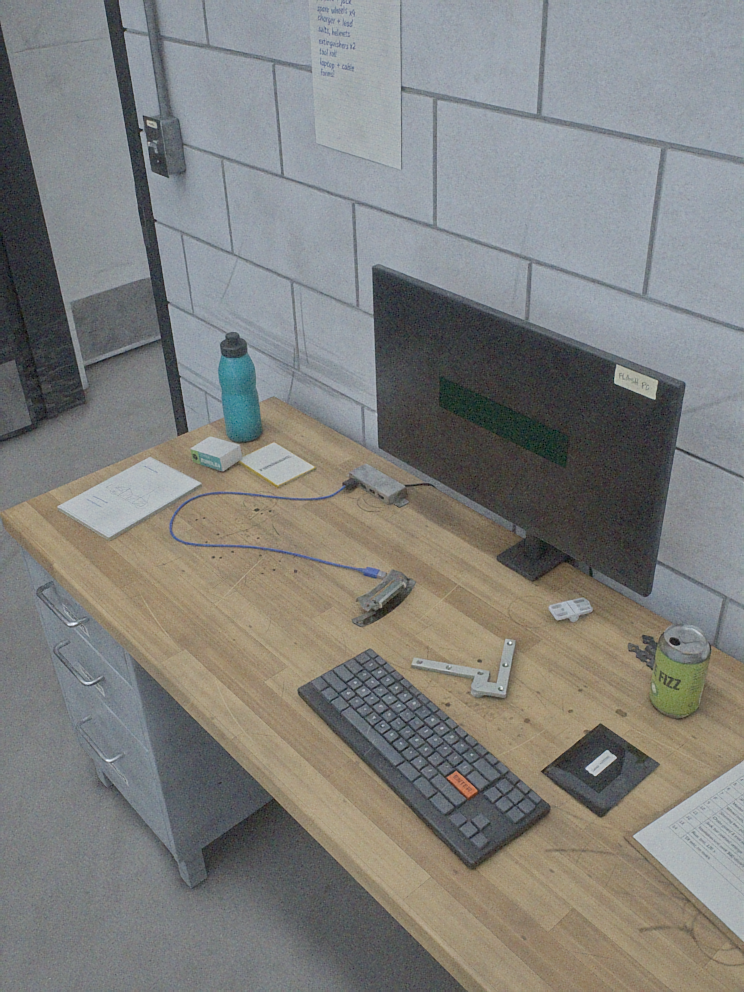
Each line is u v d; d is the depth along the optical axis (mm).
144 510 1739
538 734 1298
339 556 1626
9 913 1928
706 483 1362
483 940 1063
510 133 1376
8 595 2734
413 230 1607
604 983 1019
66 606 1731
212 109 1901
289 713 1343
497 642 1445
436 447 1519
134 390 3709
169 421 3507
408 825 1187
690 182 1197
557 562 1581
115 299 3840
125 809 2124
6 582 2782
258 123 1808
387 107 1536
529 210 1405
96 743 1984
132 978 1811
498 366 1341
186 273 2241
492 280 1517
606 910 1087
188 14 1836
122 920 1908
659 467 1197
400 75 1487
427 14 1402
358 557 1622
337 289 1829
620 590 1579
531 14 1272
